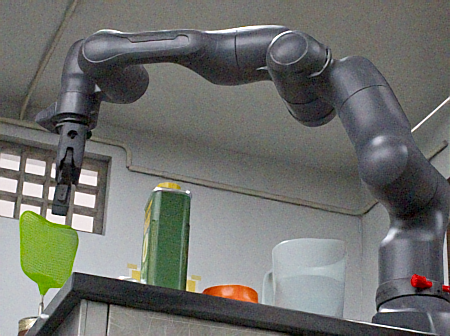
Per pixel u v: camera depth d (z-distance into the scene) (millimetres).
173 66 4862
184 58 2412
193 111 5178
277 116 5190
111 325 1706
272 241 5361
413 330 1860
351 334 1817
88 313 1702
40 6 4521
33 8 4535
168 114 5208
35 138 5142
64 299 1717
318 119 2407
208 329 1758
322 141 5373
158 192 1870
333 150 5444
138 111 5195
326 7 4461
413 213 2164
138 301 1714
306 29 4593
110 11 4534
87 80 2526
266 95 5037
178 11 4518
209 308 1749
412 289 2034
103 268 5018
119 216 5139
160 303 1725
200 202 5308
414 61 4765
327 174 5609
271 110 5146
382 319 2038
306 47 2295
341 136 5326
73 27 4638
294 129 5285
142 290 1722
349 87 2277
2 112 5134
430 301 2001
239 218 5347
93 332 1694
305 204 5475
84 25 4624
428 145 5099
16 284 4855
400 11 4466
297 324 1791
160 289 1733
